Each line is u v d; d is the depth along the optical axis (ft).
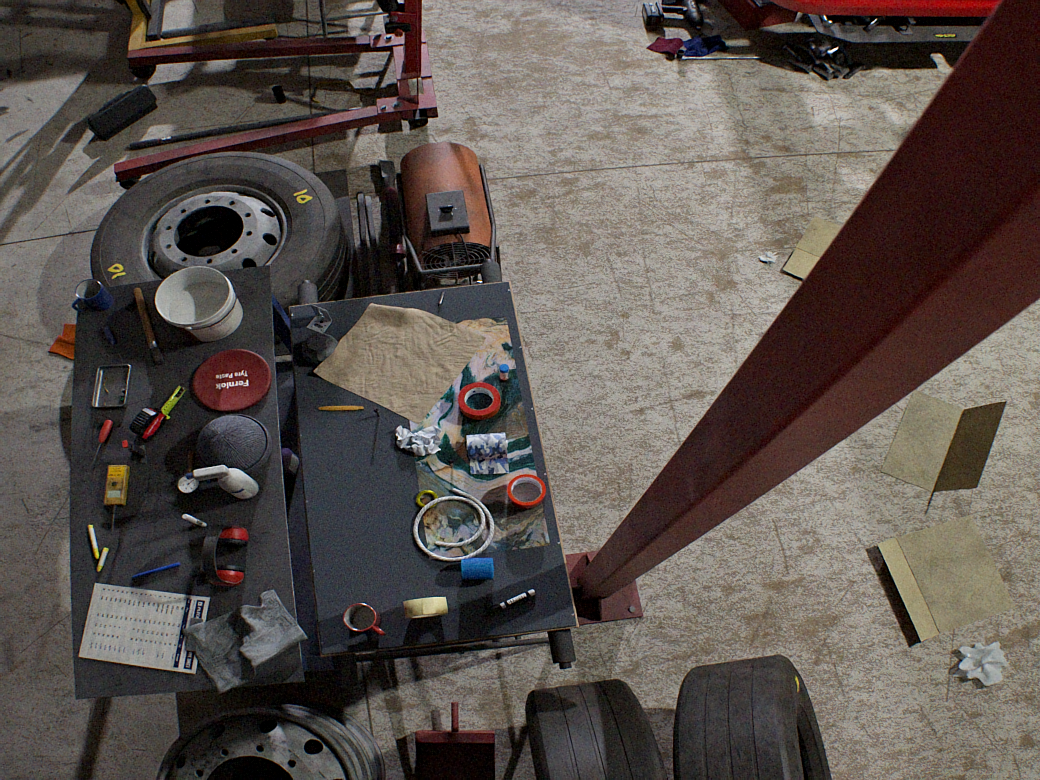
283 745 7.351
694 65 12.938
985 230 1.284
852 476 10.267
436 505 7.369
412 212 10.257
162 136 12.344
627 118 12.460
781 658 7.502
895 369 1.968
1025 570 9.782
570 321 11.078
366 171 12.035
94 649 6.582
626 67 12.895
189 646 6.588
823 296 1.963
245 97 12.642
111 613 6.705
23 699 9.101
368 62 12.923
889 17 12.107
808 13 11.638
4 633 9.404
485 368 7.881
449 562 7.176
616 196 11.873
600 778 6.129
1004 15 1.101
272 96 12.643
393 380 7.824
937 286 1.479
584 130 12.355
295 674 6.555
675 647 9.459
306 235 10.377
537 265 11.410
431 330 8.029
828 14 11.636
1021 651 9.389
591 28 13.253
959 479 9.862
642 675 9.335
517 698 9.231
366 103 12.565
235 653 6.601
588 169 12.061
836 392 2.103
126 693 6.459
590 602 9.626
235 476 6.664
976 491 10.188
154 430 7.260
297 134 11.679
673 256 11.484
